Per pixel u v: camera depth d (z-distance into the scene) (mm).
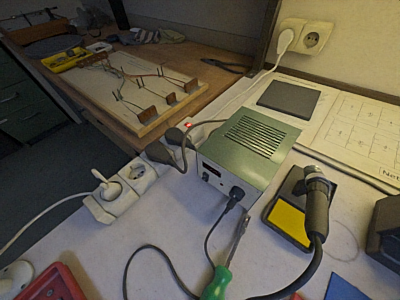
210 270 232
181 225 272
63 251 258
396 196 223
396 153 327
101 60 654
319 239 113
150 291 222
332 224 260
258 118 285
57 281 232
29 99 1327
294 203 267
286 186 290
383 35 367
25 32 840
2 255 975
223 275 205
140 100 473
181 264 239
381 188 285
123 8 882
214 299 189
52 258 253
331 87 484
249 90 504
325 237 115
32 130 1448
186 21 757
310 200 157
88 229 277
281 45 456
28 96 1313
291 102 429
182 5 719
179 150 329
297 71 518
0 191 1249
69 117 1772
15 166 1392
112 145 1479
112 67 586
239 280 224
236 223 269
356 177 302
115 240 264
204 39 738
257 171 220
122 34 915
